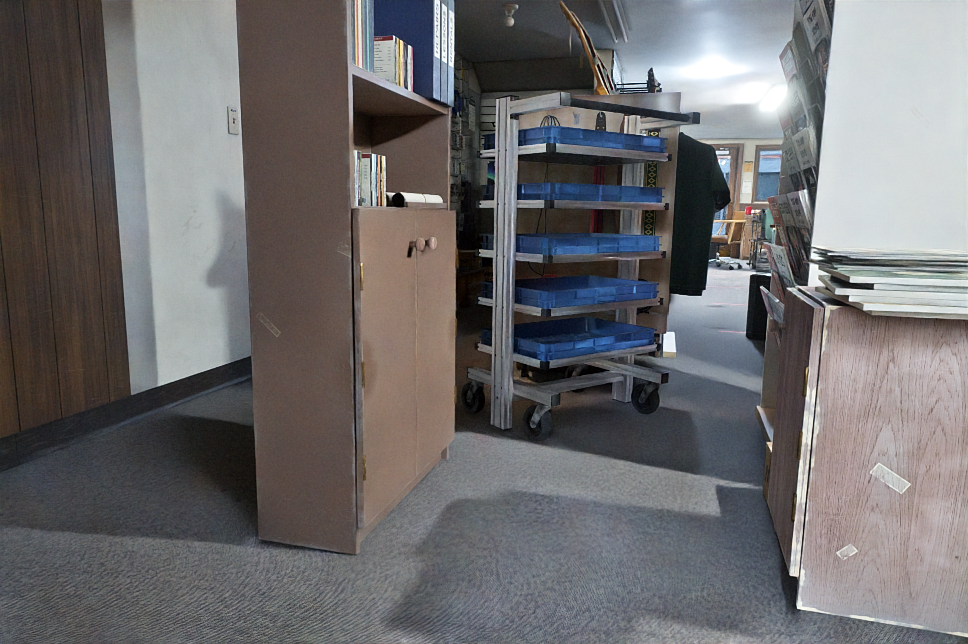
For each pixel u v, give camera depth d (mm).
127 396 2582
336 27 1433
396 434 1761
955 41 1739
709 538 1729
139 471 2119
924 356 1288
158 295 2705
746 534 1754
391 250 1661
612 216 3095
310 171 1501
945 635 1347
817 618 1395
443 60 1944
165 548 1644
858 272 1295
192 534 1715
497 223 2446
